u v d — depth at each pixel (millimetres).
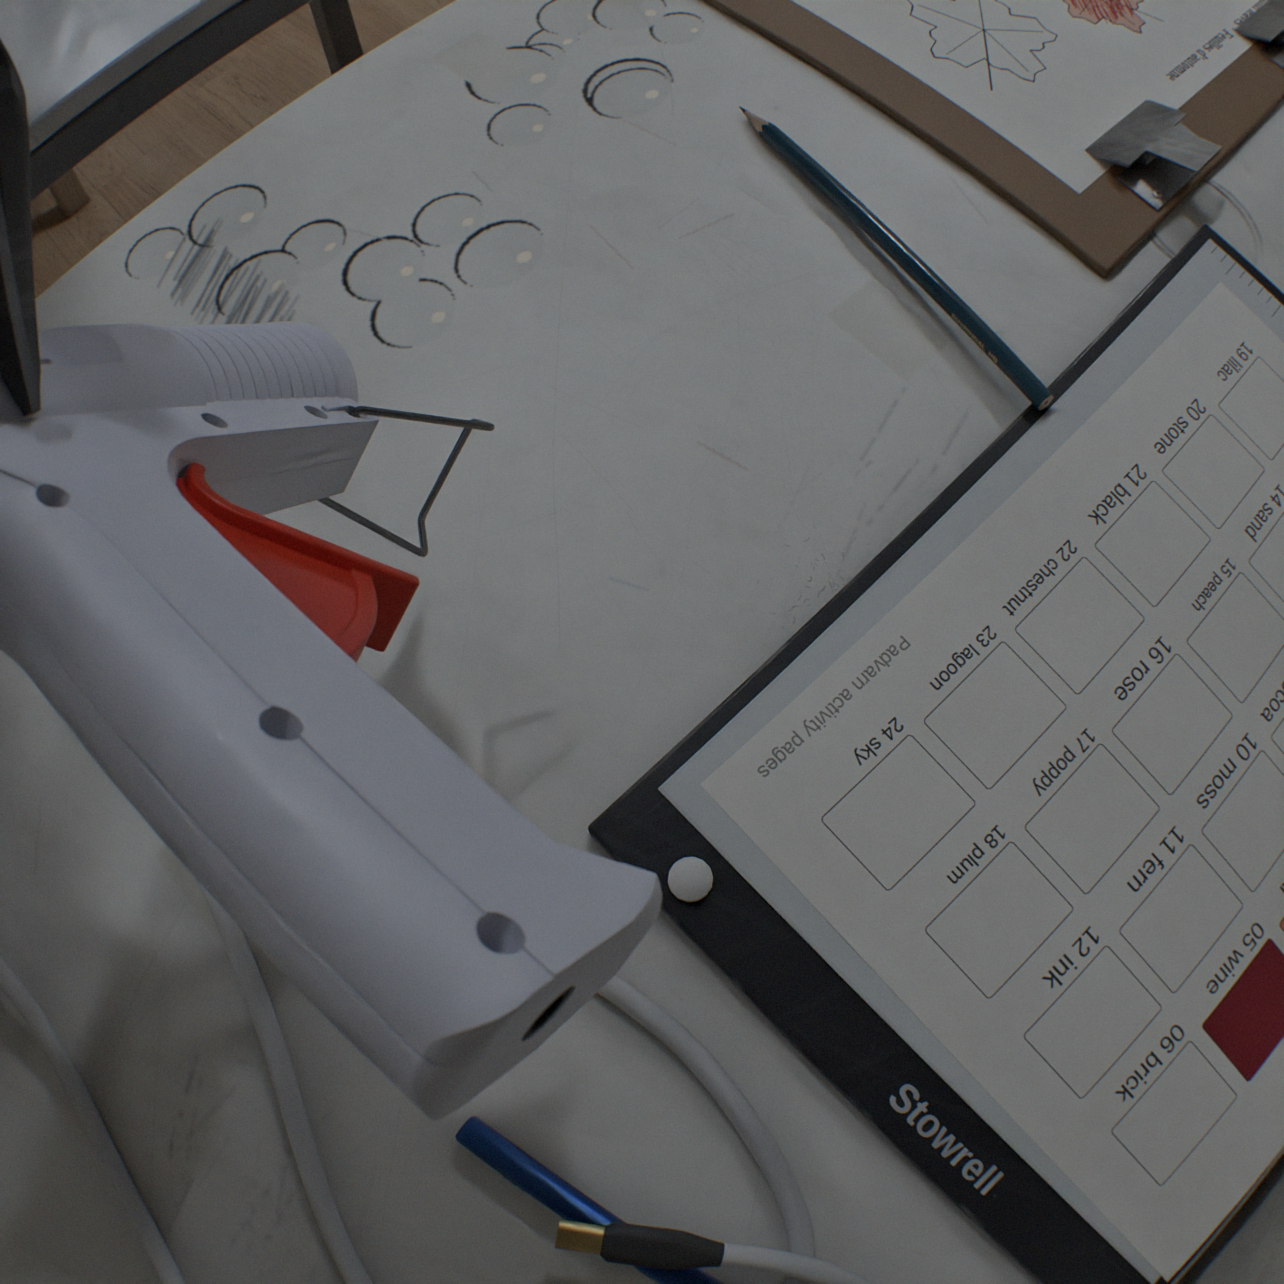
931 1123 296
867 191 412
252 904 140
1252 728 326
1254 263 396
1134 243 395
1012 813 324
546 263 408
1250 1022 294
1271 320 378
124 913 337
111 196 1412
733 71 439
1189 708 330
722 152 422
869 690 339
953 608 346
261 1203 304
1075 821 321
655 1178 303
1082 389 370
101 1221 302
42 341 203
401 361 397
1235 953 302
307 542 208
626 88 438
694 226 410
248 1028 323
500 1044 136
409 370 395
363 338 402
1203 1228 273
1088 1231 279
